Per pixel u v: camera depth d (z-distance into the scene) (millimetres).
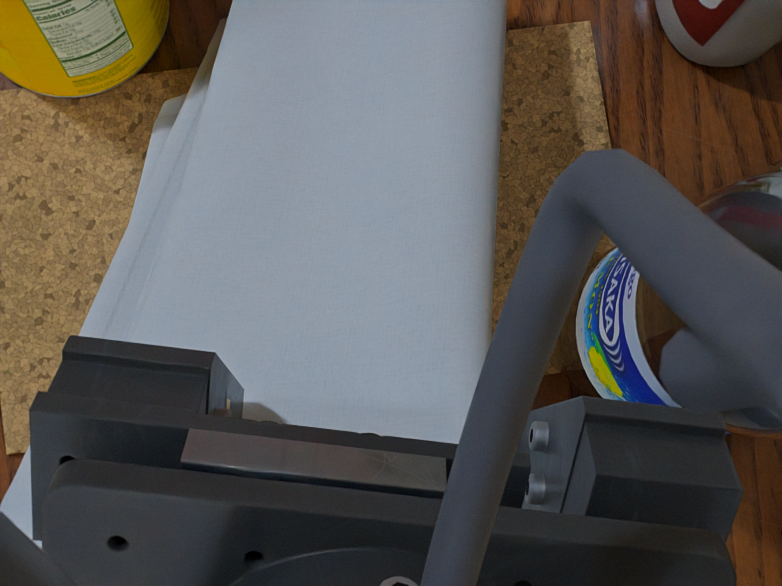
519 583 174
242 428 181
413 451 182
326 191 337
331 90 364
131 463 183
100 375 194
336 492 171
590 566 171
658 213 84
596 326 377
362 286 309
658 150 469
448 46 354
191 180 347
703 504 192
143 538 169
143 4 415
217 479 170
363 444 182
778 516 456
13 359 436
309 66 373
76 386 191
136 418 180
